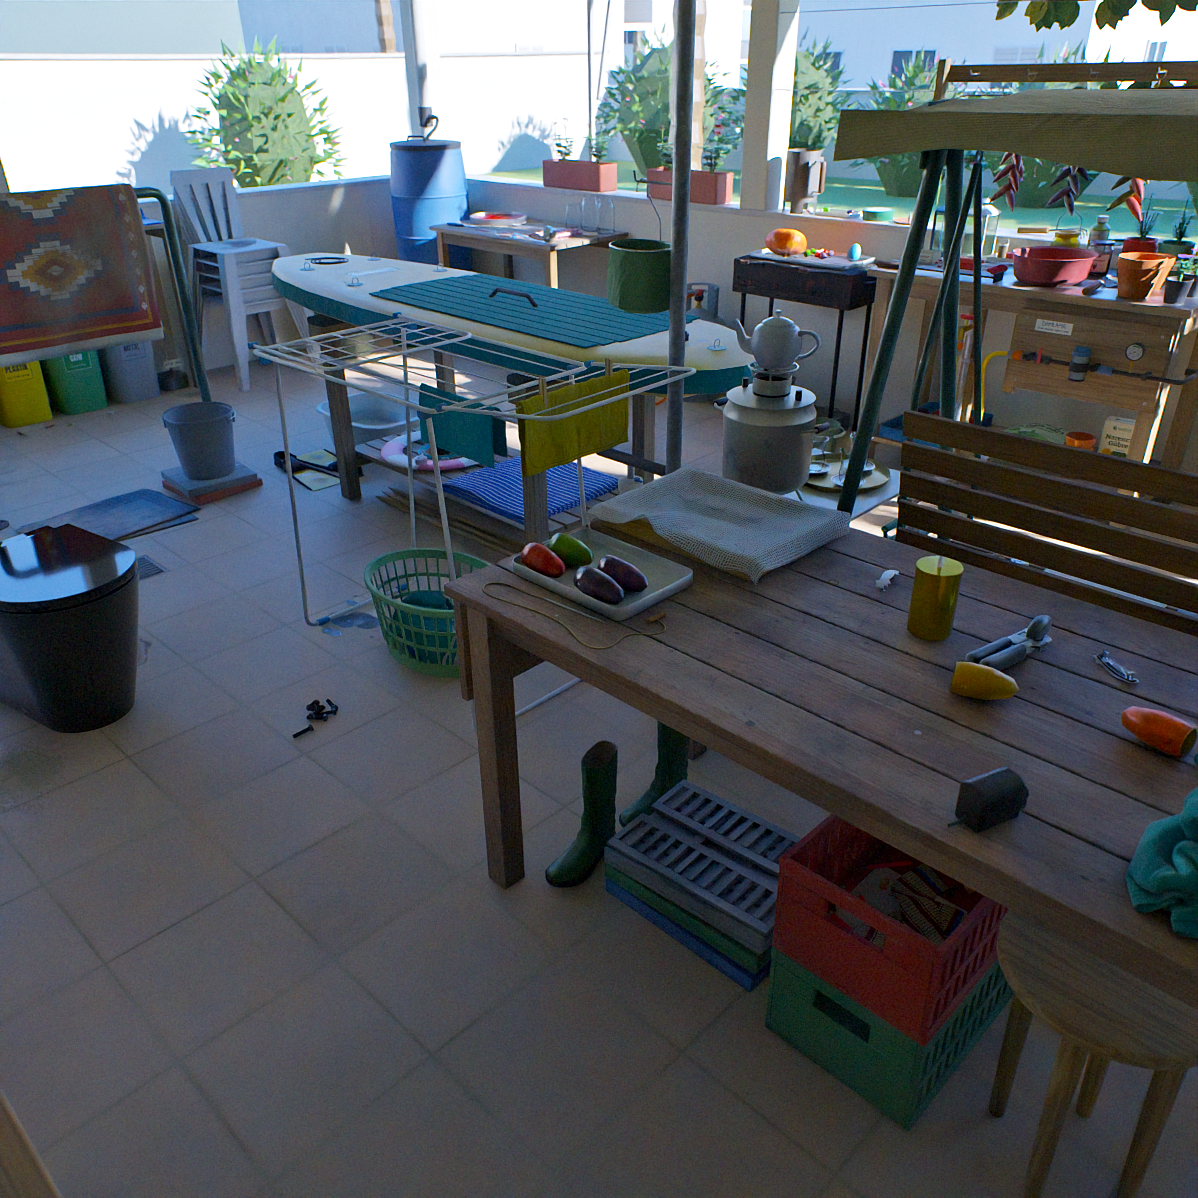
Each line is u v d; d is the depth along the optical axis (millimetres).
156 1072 1897
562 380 3073
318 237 6276
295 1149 1761
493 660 2002
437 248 6238
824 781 1426
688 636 1775
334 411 4111
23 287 3833
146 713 2915
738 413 2422
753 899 2045
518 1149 1752
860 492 2721
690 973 2073
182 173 5569
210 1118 1814
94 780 2652
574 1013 1992
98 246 3967
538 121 15993
